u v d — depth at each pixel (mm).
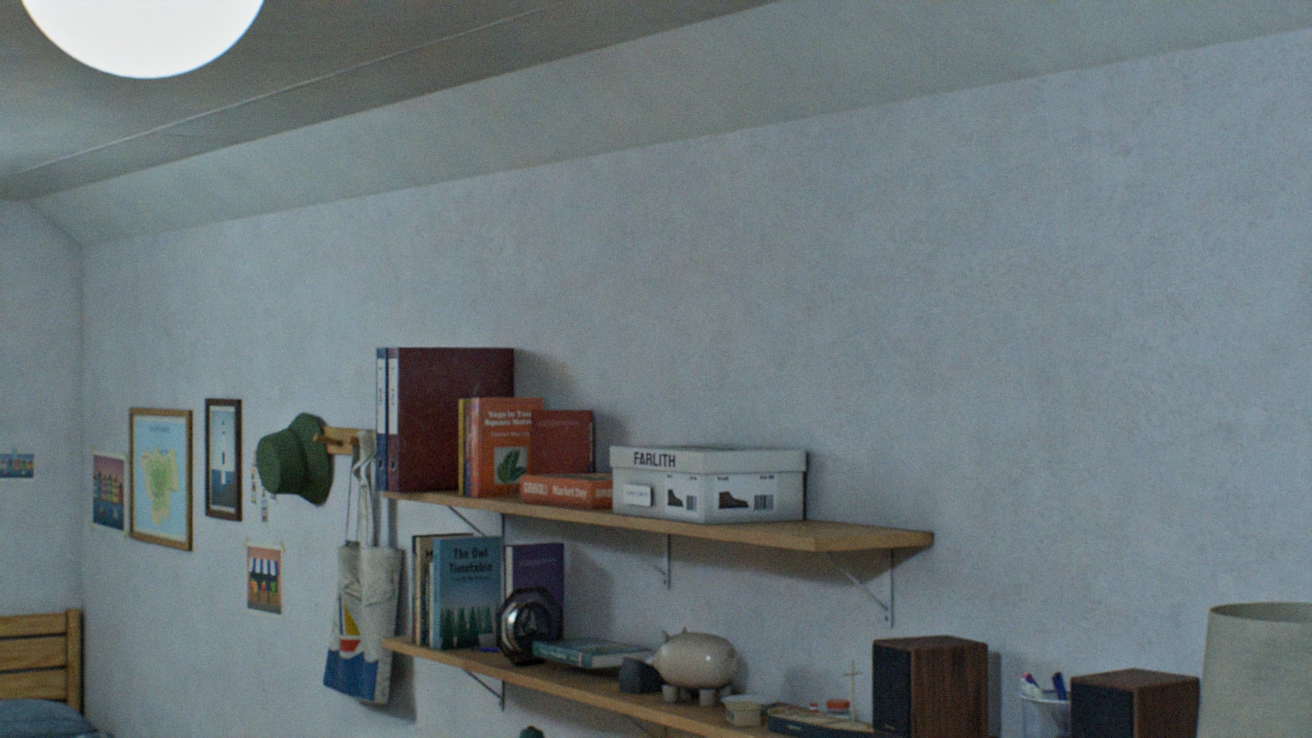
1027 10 3048
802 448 3702
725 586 3914
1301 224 2739
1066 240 3121
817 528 3458
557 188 4473
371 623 5115
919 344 3420
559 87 4159
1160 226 2956
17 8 3478
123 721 7093
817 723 3366
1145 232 2981
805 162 3693
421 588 4533
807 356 3688
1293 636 2445
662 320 4106
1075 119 3104
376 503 5288
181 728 6579
